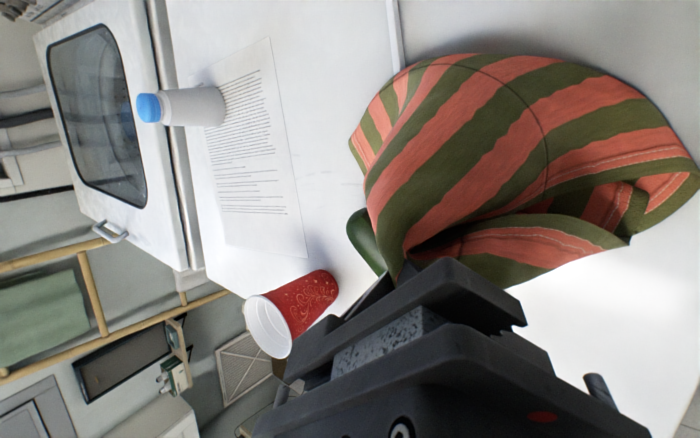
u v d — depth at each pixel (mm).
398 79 263
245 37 409
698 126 192
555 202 231
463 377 60
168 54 556
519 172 179
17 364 1099
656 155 192
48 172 1007
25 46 913
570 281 256
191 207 647
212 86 471
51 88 881
